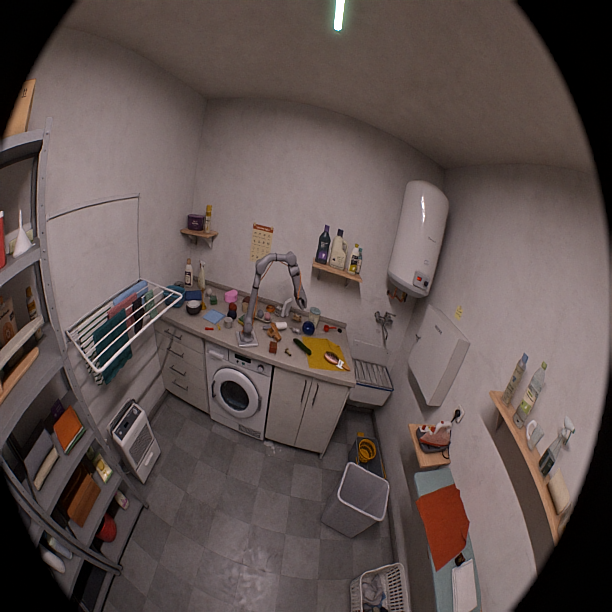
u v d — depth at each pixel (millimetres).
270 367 1411
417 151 1331
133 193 917
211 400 1640
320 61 762
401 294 1780
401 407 1655
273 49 713
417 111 827
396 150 1373
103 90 351
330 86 998
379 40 460
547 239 280
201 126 1460
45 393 288
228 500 1184
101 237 728
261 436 1706
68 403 438
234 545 907
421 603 348
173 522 853
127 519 596
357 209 1602
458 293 1124
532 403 281
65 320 495
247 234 1790
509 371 533
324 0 340
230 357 1434
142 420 1001
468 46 186
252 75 1003
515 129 277
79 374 604
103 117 447
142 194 1021
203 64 805
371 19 364
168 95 893
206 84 1083
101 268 773
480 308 863
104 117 454
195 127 1379
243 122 1453
